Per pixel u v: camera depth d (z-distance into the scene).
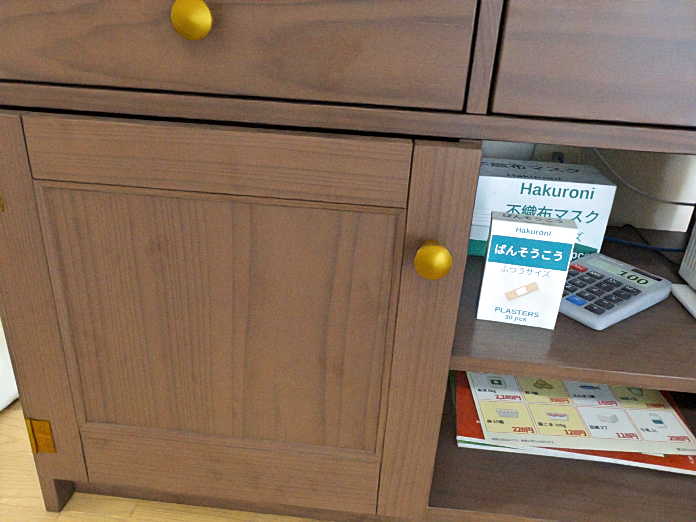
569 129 0.413
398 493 0.549
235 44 0.407
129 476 0.572
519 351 0.524
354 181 0.423
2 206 0.456
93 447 0.560
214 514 0.641
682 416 0.716
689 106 0.397
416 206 0.427
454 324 0.466
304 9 0.393
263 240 0.456
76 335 0.512
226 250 0.463
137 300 0.491
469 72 0.411
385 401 0.507
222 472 0.559
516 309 0.562
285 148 0.418
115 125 0.422
